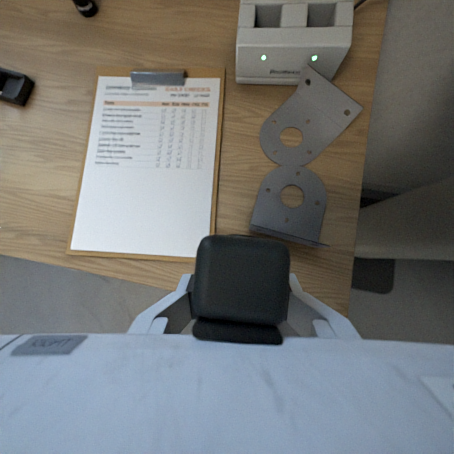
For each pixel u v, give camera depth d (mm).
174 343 59
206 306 60
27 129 337
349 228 283
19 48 362
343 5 265
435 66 445
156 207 299
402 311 934
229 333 58
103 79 338
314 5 272
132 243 293
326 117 309
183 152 310
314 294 272
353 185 292
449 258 545
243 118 318
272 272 60
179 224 293
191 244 287
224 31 345
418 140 656
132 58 347
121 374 51
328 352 54
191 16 353
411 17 377
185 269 287
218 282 60
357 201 288
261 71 300
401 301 940
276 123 312
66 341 61
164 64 342
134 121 323
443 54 423
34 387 50
